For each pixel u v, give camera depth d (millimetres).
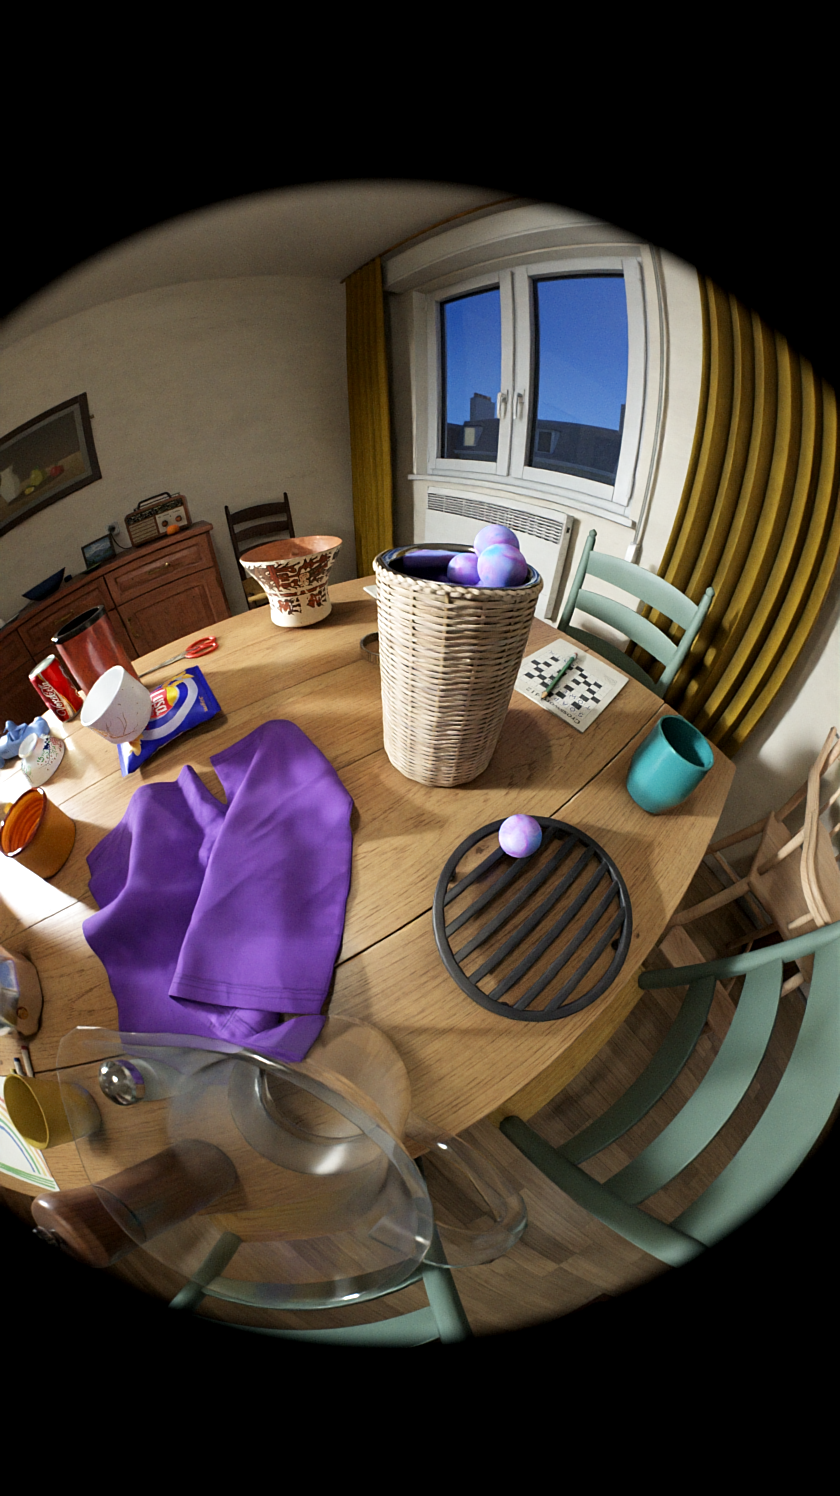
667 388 270
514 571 185
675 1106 363
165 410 776
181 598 1258
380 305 508
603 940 204
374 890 264
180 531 1134
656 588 564
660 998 647
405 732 286
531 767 343
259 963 211
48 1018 148
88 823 303
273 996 191
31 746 332
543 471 888
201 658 520
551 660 475
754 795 674
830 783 369
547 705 403
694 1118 87
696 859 250
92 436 636
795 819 517
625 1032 608
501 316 412
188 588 1245
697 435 280
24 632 824
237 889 244
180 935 230
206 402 859
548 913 241
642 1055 538
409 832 299
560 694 419
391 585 198
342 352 904
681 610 523
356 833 300
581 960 211
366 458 1340
